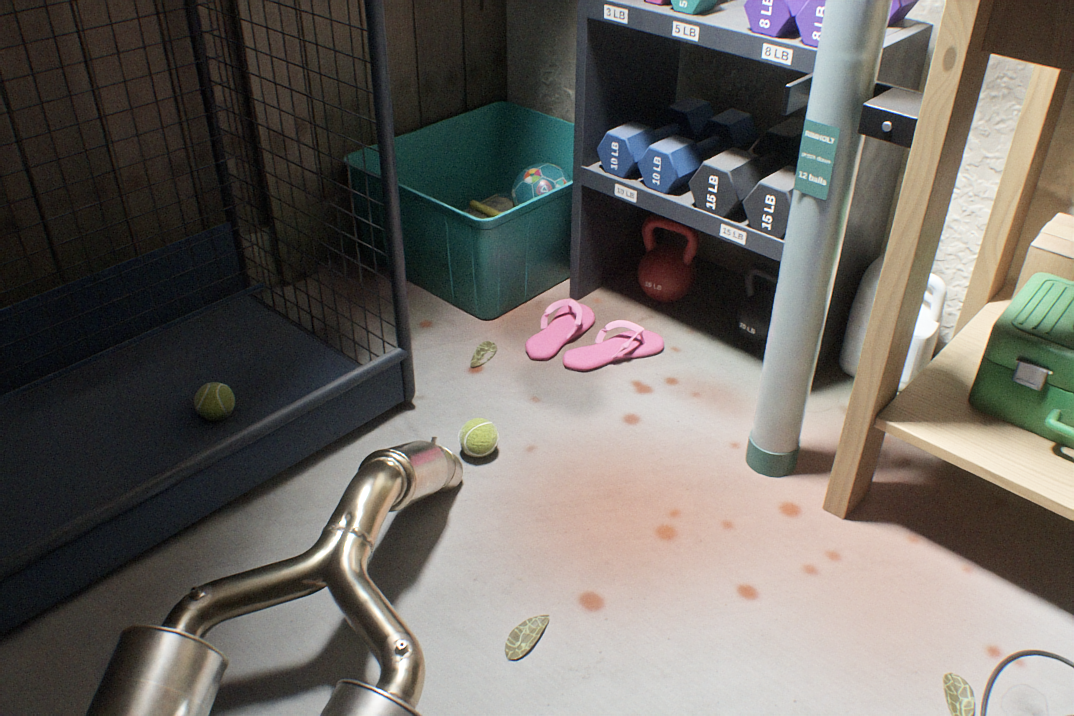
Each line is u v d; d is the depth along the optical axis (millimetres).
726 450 1573
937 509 1459
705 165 1591
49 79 1503
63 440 1520
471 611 1288
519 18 2196
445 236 1846
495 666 1213
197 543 1385
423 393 1696
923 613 1289
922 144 1102
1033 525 1431
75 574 1259
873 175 1577
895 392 1366
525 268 1901
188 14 1595
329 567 1115
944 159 1108
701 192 1621
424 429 1611
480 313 1889
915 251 1167
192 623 1069
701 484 1504
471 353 1802
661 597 1311
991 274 1562
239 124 1801
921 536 1411
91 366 1693
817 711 1160
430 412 1650
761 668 1214
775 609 1294
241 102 1785
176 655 1007
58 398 1613
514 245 1839
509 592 1316
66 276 1660
